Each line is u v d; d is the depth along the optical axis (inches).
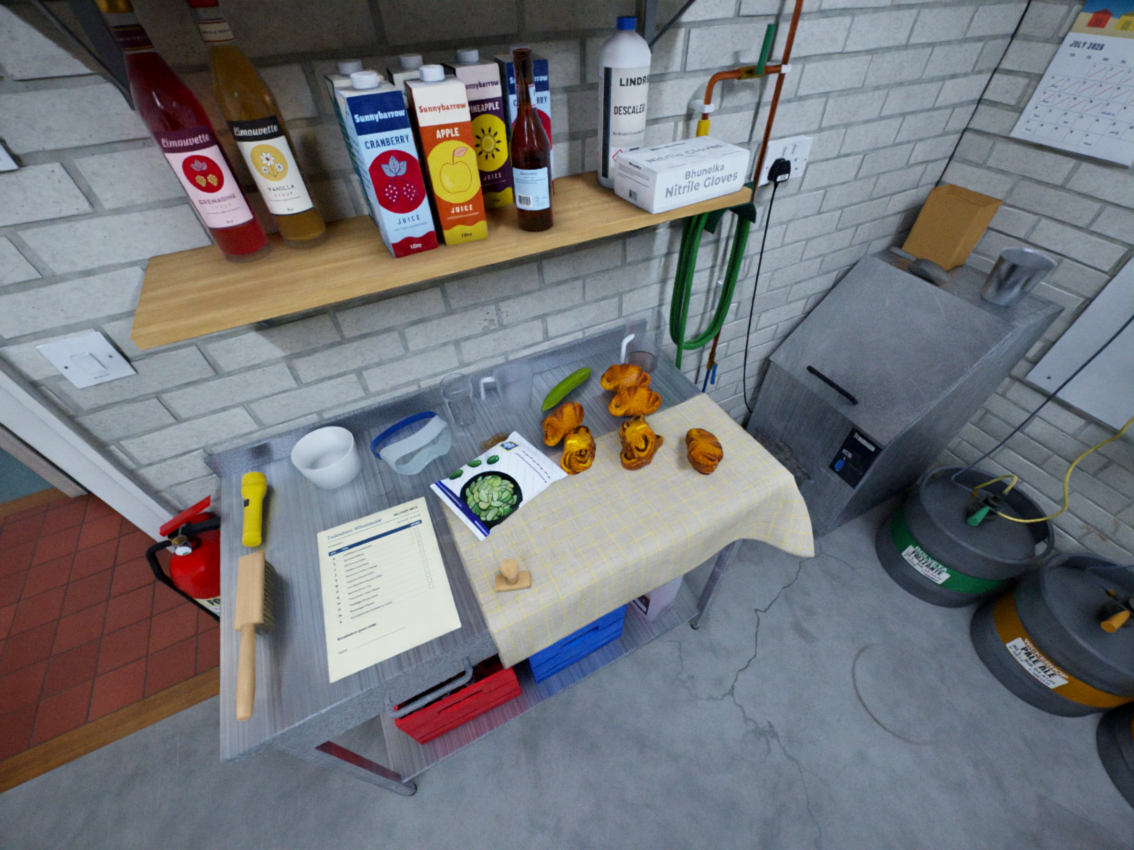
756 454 40.23
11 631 65.89
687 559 37.80
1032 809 51.21
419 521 36.13
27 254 25.75
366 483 38.81
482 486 36.41
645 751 55.45
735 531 40.29
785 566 71.61
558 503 37.17
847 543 74.19
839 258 61.44
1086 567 58.22
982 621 62.89
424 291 37.79
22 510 80.21
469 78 26.79
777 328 65.43
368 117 22.40
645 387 42.51
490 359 45.66
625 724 57.40
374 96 22.04
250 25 23.97
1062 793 52.12
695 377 64.09
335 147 29.00
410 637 30.10
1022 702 58.44
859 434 58.17
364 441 42.09
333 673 28.65
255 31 24.19
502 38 29.46
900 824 50.53
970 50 48.31
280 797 52.74
